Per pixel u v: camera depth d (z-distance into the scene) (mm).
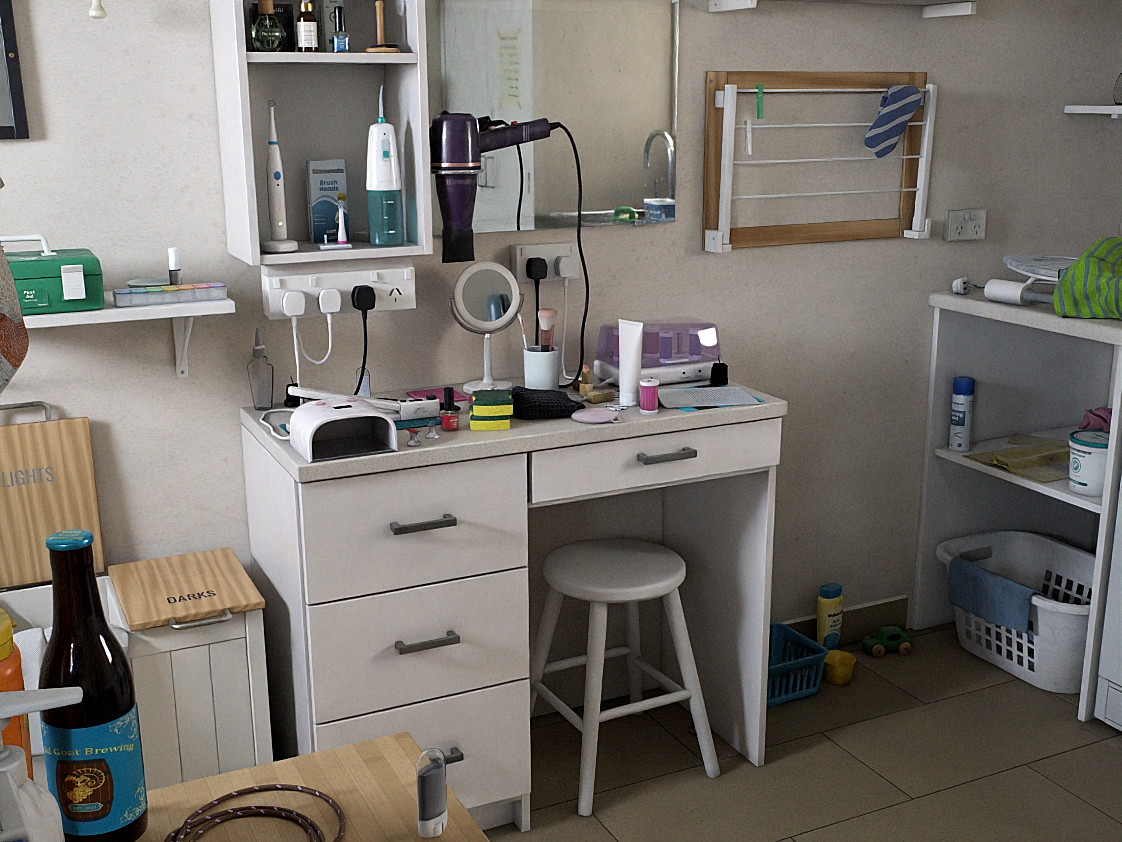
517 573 2249
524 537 2238
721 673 2727
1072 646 2888
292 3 2256
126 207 2221
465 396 2448
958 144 3013
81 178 2178
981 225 3072
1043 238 3206
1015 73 3040
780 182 2815
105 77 2157
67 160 2161
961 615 3160
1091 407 3400
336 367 2459
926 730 2788
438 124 2245
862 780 2588
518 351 2626
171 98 2212
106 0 2130
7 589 2283
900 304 3049
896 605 3265
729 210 2700
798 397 2978
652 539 2888
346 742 2176
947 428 3185
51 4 2095
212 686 2162
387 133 2220
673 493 2824
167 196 2247
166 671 2119
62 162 2159
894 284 3027
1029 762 2655
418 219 2282
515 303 2472
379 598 2140
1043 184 3163
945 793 2538
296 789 1071
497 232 2543
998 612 2967
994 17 2972
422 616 2184
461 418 2299
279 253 2174
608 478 2287
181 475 2375
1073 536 3489
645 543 2663
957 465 3231
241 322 2357
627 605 2712
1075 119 3160
